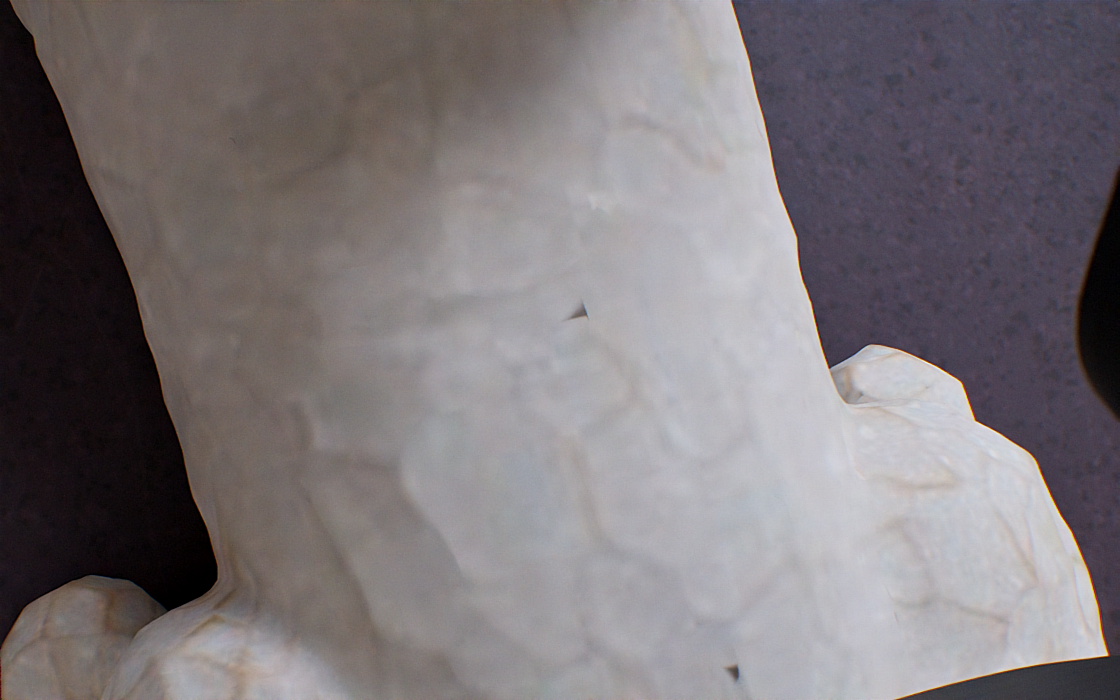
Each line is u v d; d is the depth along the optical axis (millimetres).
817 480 97
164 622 101
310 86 91
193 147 94
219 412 97
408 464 92
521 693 91
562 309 92
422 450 92
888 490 100
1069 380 129
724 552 93
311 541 95
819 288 128
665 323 94
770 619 93
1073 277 130
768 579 93
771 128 128
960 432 103
